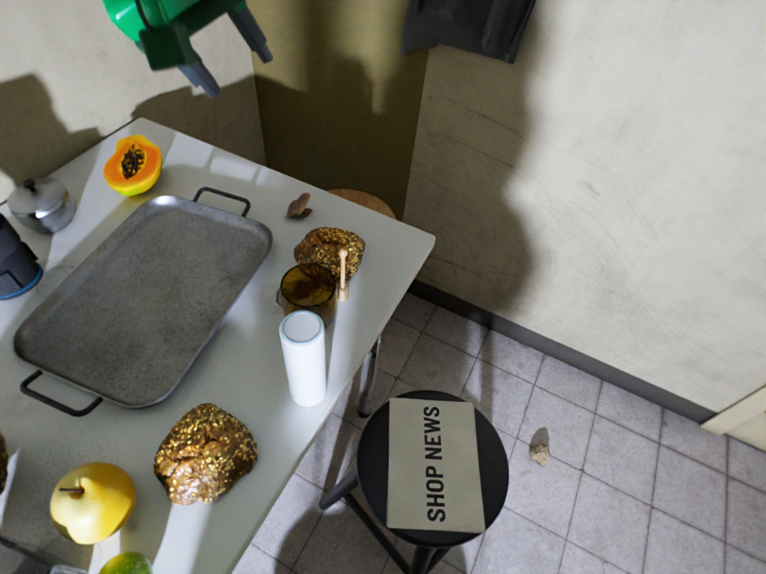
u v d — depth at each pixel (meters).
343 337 0.668
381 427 0.882
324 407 0.599
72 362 0.614
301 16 1.095
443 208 1.303
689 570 1.139
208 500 0.509
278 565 1.102
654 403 1.430
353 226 0.813
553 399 1.423
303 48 1.156
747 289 1.020
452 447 0.863
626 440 1.350
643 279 1.139
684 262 1.052
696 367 1.248
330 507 1.193
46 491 0.514
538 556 1.145
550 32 0.862
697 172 0.904
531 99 0.969
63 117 0.850
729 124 0.820
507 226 1.236
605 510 1.222
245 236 0.779
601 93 0.892
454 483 0.822
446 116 1.096
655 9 0.758
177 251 0.750
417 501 0.799
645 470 1.296
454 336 1.551
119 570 0.427
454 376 1.456
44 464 0.532
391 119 1.179
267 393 0.607
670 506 1.236
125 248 0.748
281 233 0.792
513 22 0.853
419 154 1.213
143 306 0.678
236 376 0.620
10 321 0.652
